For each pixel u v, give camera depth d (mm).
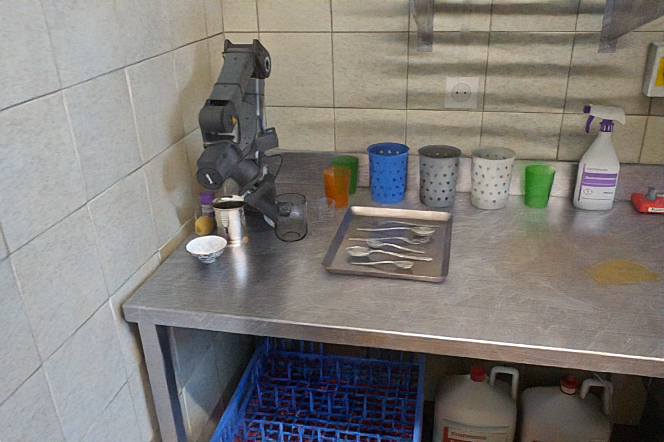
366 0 1480
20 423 908
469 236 1362
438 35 1480
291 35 1556
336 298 1135
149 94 1227
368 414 1738
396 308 1098
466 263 1246
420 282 1181
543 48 1443
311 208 1535
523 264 1236
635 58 1410
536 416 1598
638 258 1245
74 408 1041
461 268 1227
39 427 953
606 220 1420
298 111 1644
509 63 1474
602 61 1428
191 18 1395
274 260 1282
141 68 1189
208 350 1630
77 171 1007
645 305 1084
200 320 1109
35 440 945
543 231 1375
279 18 1544
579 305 1090
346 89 1589
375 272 1185
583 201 1470
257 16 1556
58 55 940
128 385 1219
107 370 1138
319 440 1469
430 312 1083
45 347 954
